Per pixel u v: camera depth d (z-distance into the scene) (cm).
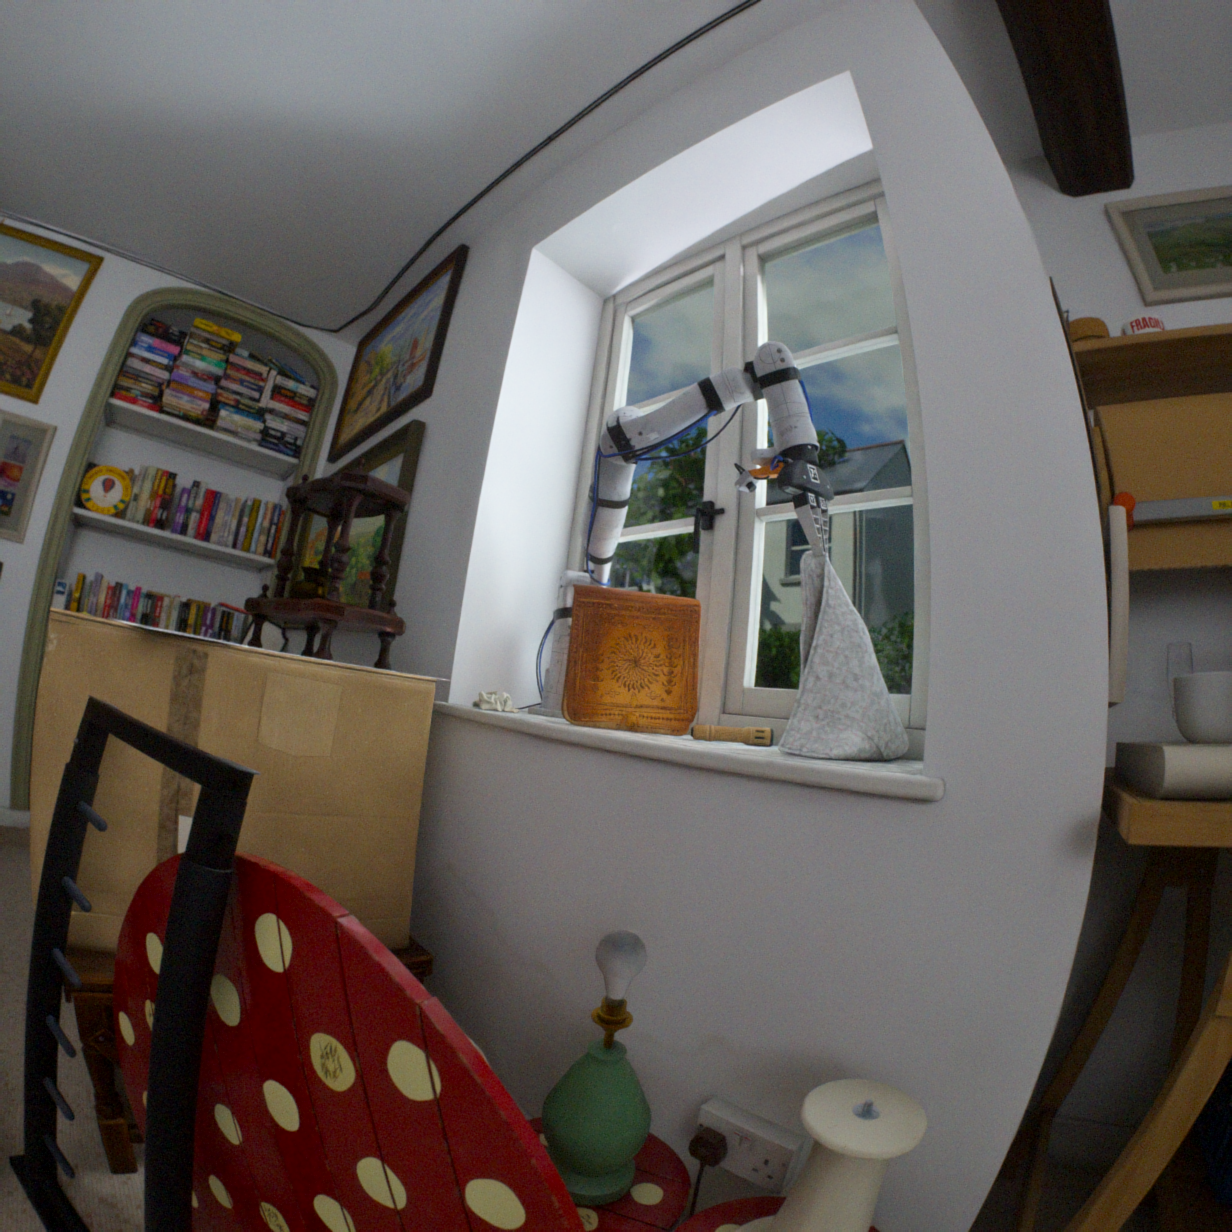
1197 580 71.9
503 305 148.8
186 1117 31.1
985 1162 34.2
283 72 105.1
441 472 150.4
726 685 110.6
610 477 114.0
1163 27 45.4
